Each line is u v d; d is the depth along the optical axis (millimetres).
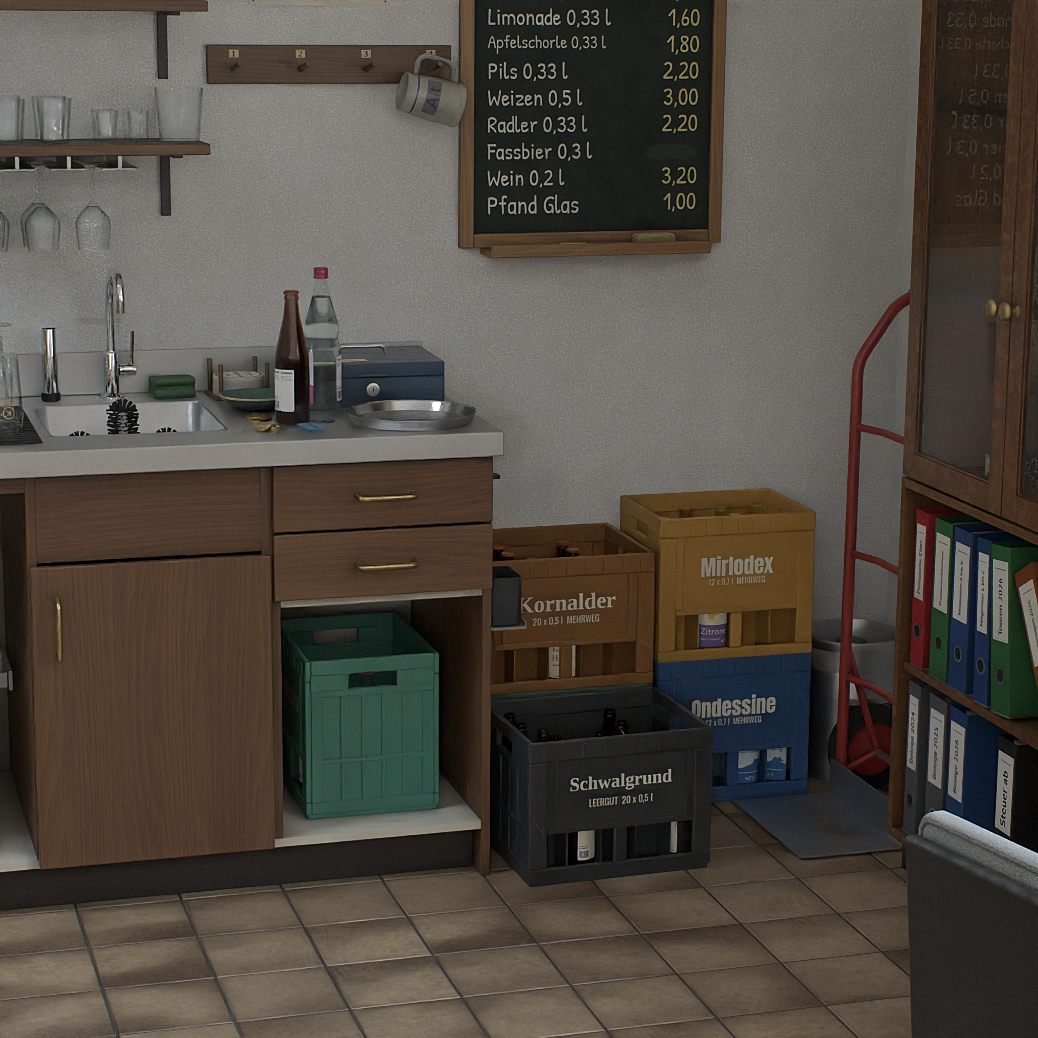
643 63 5329
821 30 5445
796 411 5615
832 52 5463
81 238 5077
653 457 5538
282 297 5222
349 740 4929
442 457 4717
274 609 4731
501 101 5256
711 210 5432
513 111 5268
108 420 4811
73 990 4385
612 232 5377
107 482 4589
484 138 5262
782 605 5378
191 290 5164
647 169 5381
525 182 5308
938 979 2603
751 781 5463
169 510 4633
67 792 4667
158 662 4666
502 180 5292
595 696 5206
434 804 5010
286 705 5097
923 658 4870
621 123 5342
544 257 5369
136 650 4649
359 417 4758
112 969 4480
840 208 5544
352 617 5241
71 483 4570
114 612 4622
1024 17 4305
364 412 4913
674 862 4996
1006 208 4405
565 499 5498
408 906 4802
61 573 4579
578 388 5453
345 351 5155
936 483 4735
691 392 5532
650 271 5446
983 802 4737
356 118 5189
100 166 4894
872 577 5756
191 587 4655
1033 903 2434
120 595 4619
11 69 4969
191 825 4751
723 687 5383
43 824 4667
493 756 5086
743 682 5394
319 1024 4249
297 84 5140
